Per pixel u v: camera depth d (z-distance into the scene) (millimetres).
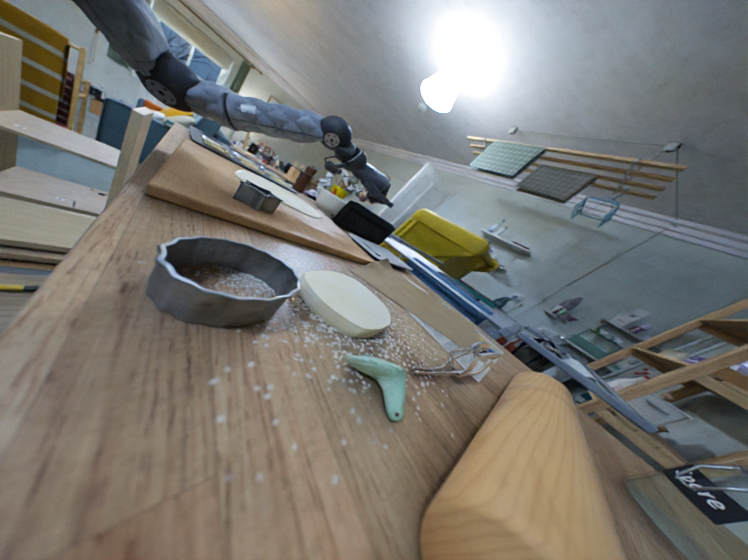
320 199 694
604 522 73
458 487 75
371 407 119
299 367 116
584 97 1230
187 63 3602
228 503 61
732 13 718
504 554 58
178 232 161
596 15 906
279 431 84
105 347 76
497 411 144
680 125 1085
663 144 1212
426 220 1550
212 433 72
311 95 3977
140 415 66
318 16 1916
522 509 64
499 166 1568
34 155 1347
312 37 2265
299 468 77
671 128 1119
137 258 119
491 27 1182
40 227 832
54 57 1276
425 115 2360
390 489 88
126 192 169
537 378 221
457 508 68
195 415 74
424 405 146
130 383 72
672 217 1636
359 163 465
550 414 138
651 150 1281
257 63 3798
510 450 94
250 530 59
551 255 2131
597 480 98
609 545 65
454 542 65
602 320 1779
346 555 65
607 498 173
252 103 379
